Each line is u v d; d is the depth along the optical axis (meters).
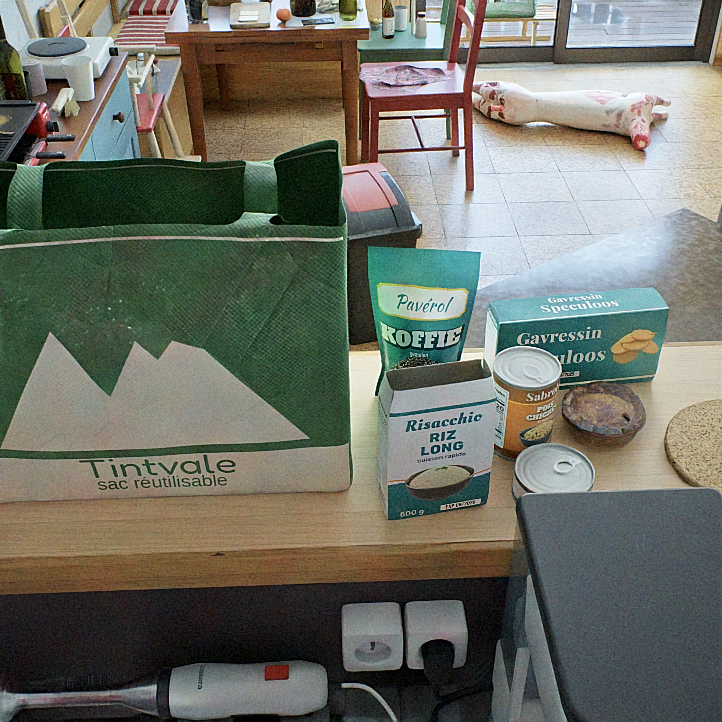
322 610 1.009
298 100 5.002
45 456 0.944
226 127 4.705
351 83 3.744
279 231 0.820
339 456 0.968
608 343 1.112
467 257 1.005
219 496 1.002
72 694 0.996
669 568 0.761
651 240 2.809
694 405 1.105
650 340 1.119
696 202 3.977
